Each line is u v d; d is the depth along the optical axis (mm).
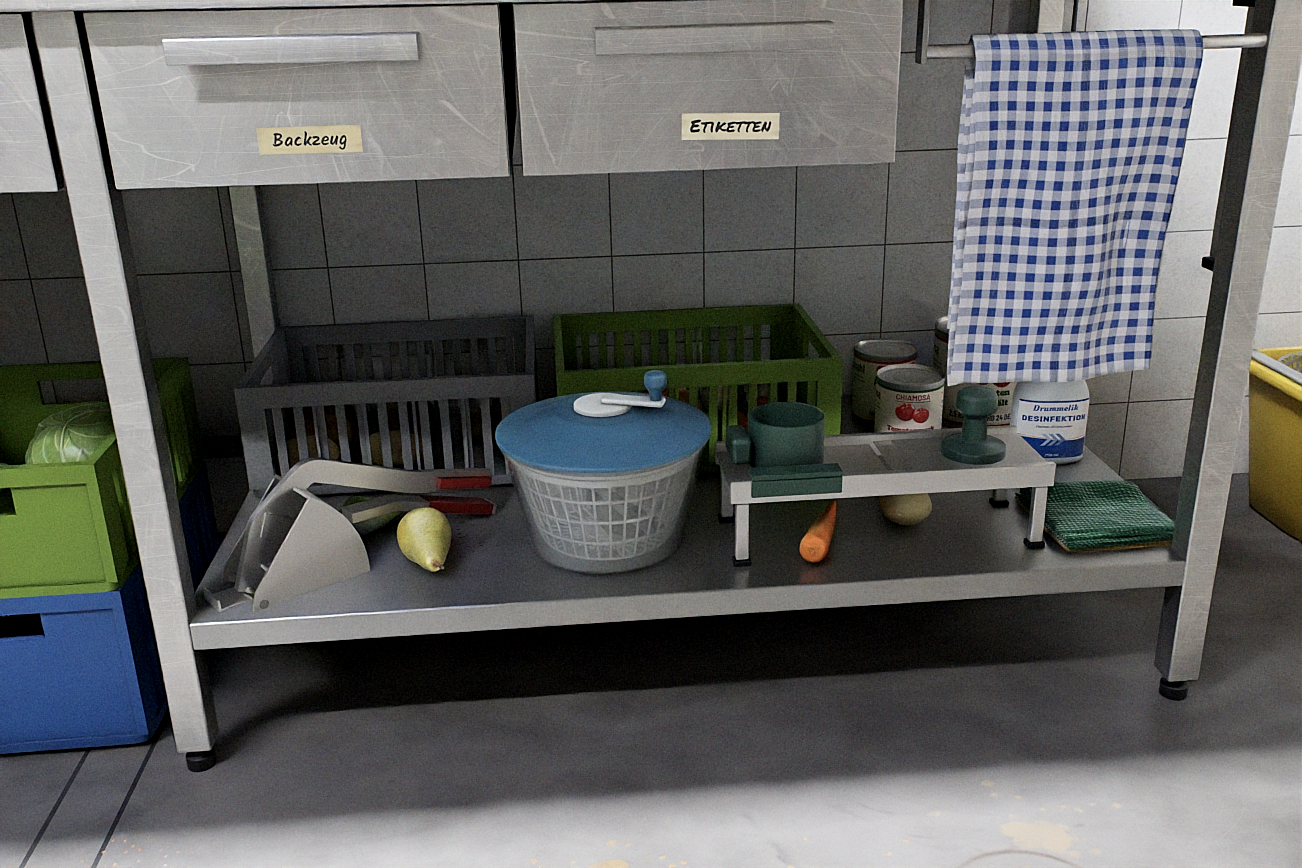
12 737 1489
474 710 1569
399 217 1914
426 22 1179
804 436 1465
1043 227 1297
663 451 1422
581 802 1394
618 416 1472
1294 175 2026
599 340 1961
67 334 1933
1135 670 1625
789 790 1406
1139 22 1912
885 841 1323
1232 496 2130
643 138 1238
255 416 1652
